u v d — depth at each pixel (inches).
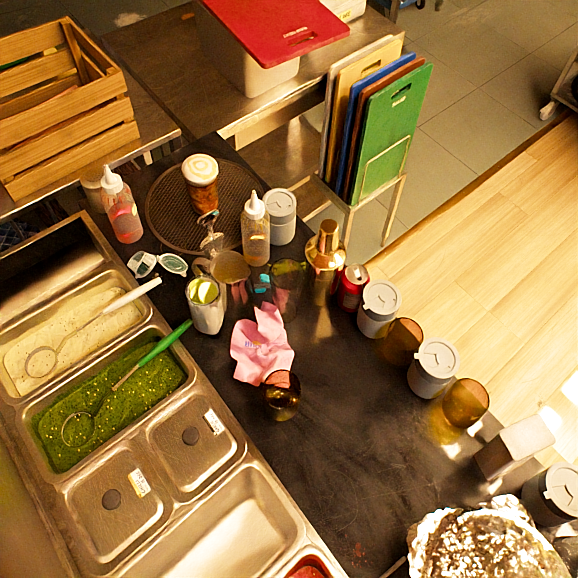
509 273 91.42
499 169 105.49
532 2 140.81
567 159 108.27
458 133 110.90
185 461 35.94
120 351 40.83
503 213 99.09
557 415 77.58
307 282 43.11
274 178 89.86
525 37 131.93
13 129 43.59
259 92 60.17
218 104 59.56
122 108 49.88
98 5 128.70
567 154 109.11
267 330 40.53
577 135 112.55
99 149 50.94
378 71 61.97
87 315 43.83
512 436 34.27
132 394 40.08
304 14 55.18
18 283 47.47
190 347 42.32
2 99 55.35
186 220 49.42
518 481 38.05
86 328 43.17
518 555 30.89
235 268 43.95
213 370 41.34
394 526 35.89
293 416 39.66
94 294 44.68
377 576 34.19
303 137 95.91
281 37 52.68
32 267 47.38
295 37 52.84
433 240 94.55
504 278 90.77
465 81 120.87
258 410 39.76
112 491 33.64
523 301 88.35
